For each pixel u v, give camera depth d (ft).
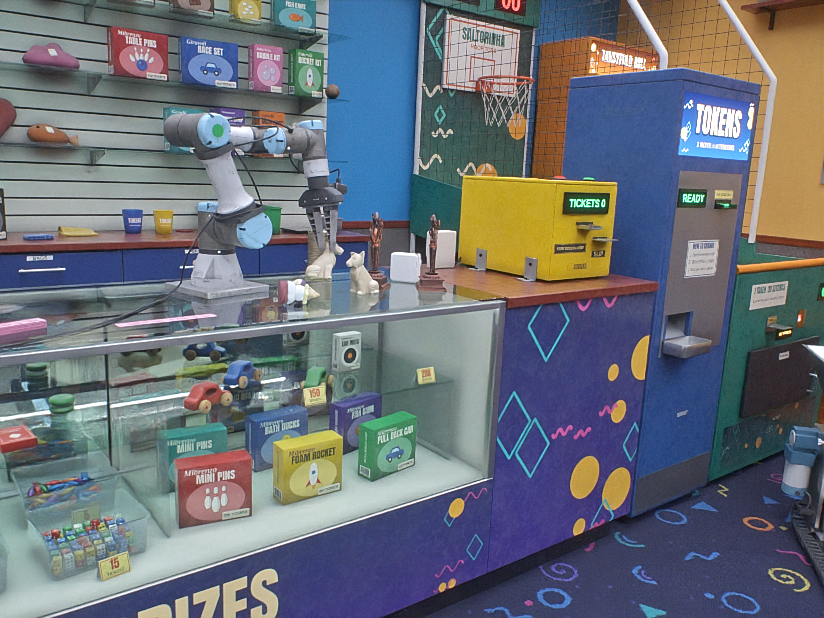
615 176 7.996
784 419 10.459
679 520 8.552
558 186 6.849
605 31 16.832
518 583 7.086
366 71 13.079
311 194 5.844
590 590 7.022
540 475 6.879
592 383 7.117
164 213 10.541
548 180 6.880
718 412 9.197
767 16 14.213
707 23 15.234
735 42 14.779
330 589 5.533
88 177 10.392
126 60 9.846
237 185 5.257
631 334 7.373
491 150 15.082
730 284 8.616
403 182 14.055
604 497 7.627
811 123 13.717
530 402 6.586
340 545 5.512
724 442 9.445
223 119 5.019
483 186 7.624
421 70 13.585
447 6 12.839
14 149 9.756
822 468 7.921
